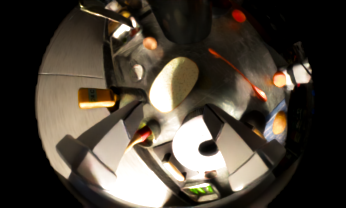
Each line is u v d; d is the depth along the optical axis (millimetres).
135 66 241
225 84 200
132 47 234
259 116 165
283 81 97
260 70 160
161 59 236
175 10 90
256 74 167
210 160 134
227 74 195
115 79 285
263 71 156
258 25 499
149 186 188
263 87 163
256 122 170
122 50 217
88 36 160
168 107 214
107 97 142
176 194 222
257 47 148
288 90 183
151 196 156
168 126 251
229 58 187
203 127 133
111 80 261
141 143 230
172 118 245
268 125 162
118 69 284
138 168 211
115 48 224
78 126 106
